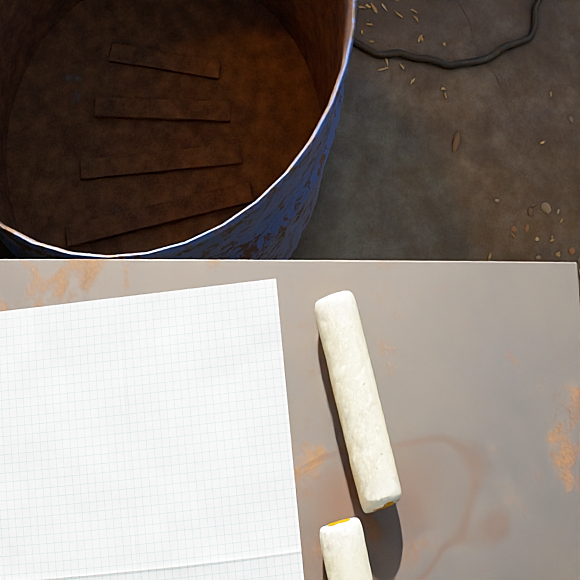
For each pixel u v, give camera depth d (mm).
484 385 510
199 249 916
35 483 485
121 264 515
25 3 1254
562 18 1456
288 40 1388
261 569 482
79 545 479
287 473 493
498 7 1453
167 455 492
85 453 490
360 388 480
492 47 1437
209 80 1367
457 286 522
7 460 487
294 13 1313
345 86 1408
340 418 487
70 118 1344
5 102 1309
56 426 492
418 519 493
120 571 477
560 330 519
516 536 493
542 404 510
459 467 500
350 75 1412
